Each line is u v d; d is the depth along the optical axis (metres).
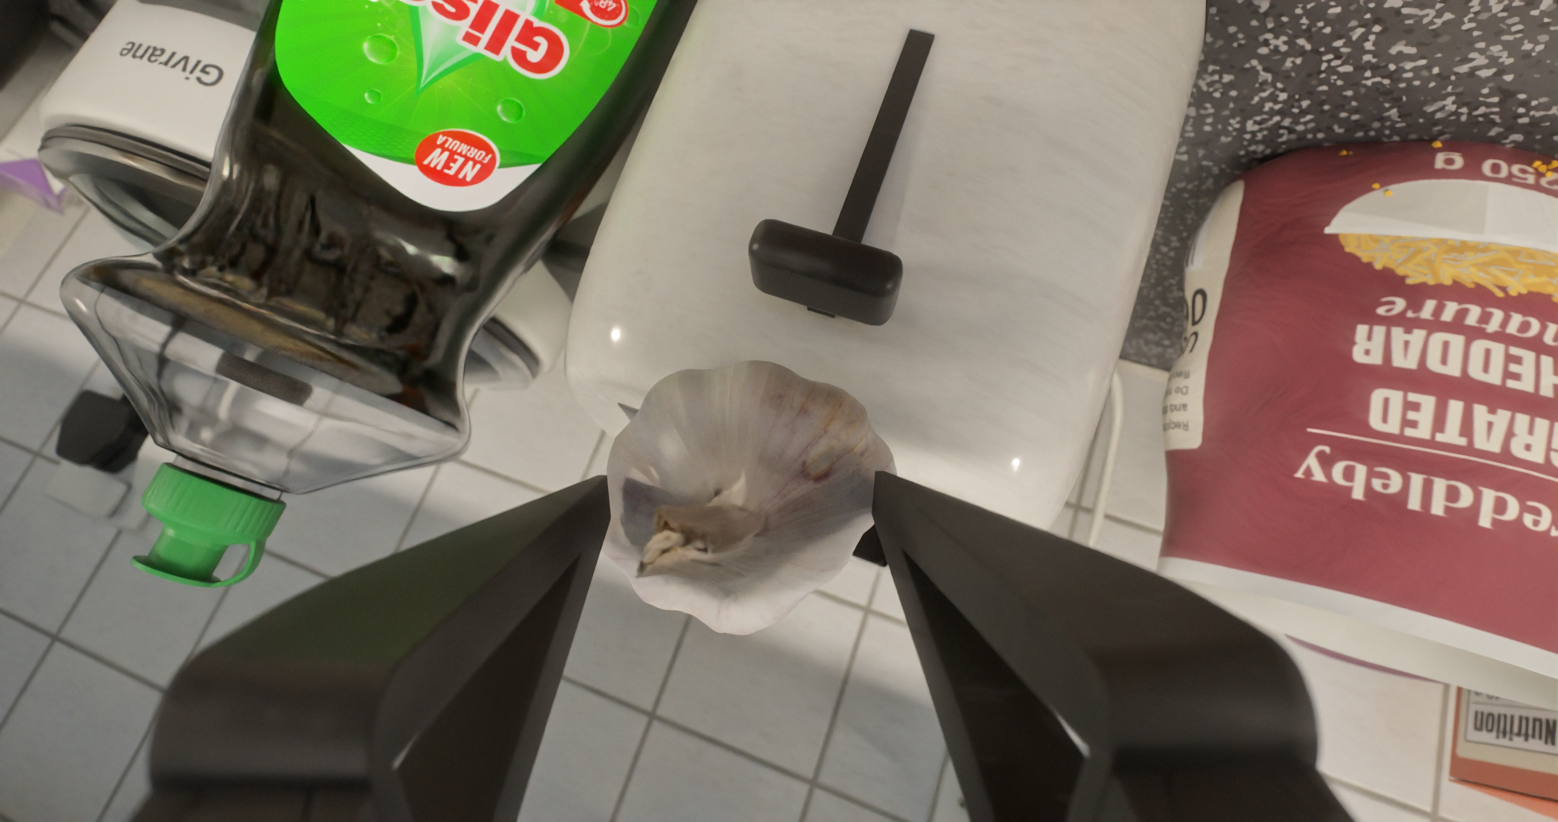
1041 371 0.183
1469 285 0.235
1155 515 0.453
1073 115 0.198
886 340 0.184
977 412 0.180
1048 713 0.106
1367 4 0.228
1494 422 0.221
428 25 0.223
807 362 0.186
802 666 0.448
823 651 0.449
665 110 0.216
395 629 0.077
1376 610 0.215
